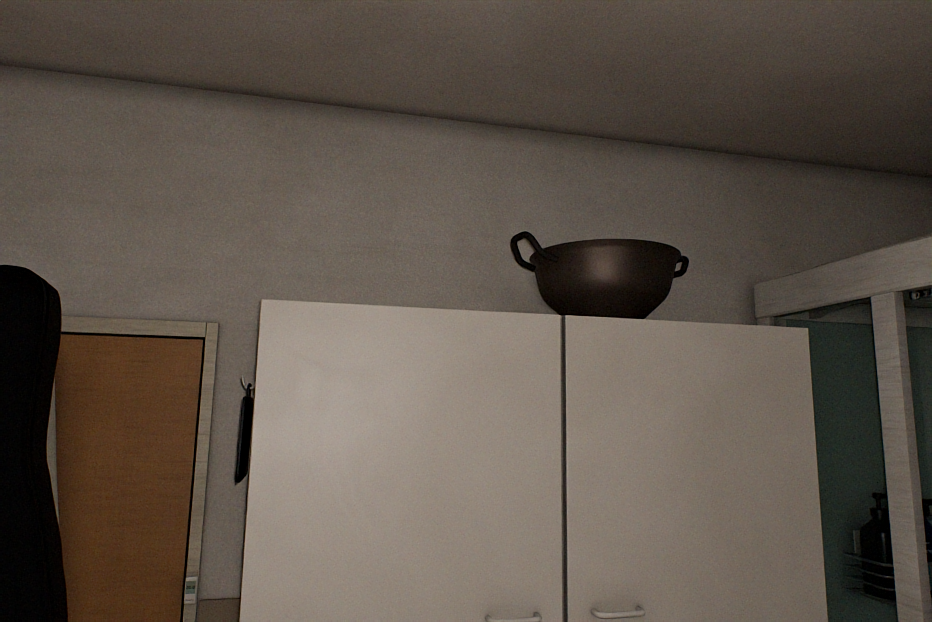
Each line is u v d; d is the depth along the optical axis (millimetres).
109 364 1188
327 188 1340
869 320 1550
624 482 1089
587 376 1102
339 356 1010
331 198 1339
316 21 1074
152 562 1156
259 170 1313
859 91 1277
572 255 1178
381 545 982
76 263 1207
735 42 1116
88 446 1160
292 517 958
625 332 1132
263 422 969
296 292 1294
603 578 1055
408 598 980
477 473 1033
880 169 1675
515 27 1082
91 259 1214
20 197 1202
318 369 1000
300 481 969
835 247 1622
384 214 1361
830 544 1438
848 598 1428
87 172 1236
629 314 1205
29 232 1196
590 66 1200
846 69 1197
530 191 1448
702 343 1164
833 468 1469
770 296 1460
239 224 1288
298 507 963
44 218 1206
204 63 1211
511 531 1032
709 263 1529
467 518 1019
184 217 1265
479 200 1416
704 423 1141
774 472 1159
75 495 1143
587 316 1120
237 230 1285
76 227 1216
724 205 1563
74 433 1158
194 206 1272
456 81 1263
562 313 1264
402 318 1042
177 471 1188
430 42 1130
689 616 1080
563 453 1086
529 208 1441
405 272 1352
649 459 1106
